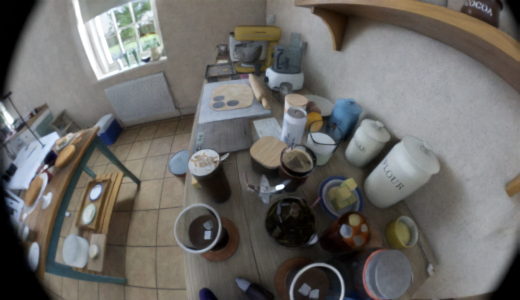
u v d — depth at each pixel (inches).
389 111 15.93
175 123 75.12
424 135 11.62
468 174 6.70
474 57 4.32
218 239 7.46
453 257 6.24
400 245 9.36
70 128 50.45
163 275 26.85
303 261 10.26
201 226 9.09
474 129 6.07
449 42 5.75
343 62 22.23
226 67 43.67
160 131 69.71
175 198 45.36
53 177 13.26
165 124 74.11
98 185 33.27
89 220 23.92
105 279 14.97
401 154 10.53
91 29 31.16
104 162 50.44
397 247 9.77
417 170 9.04
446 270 6.41
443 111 9.07
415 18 5.62
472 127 6.26
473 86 5.52
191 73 66.07
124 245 29.30
